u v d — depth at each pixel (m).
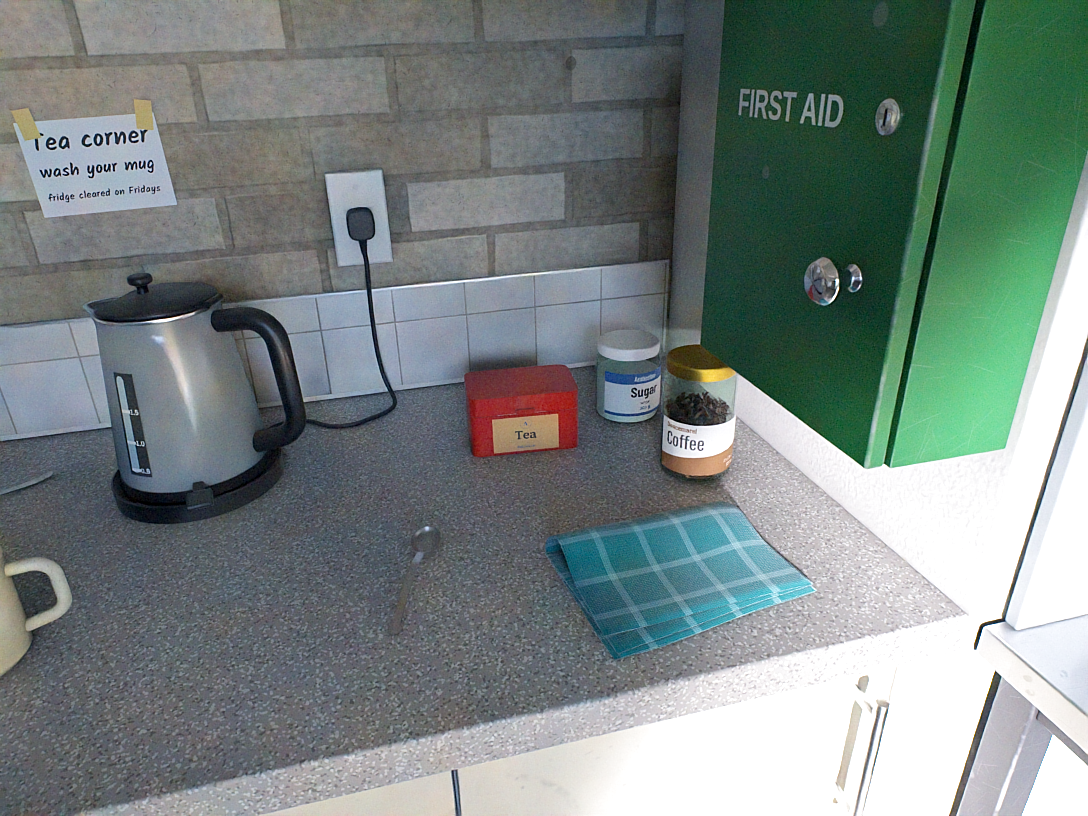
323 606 0.650
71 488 0.849
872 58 0.472
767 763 0.694
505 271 1.043
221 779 0.496
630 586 0.649
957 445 0.544
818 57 0.523
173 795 0.488
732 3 0.622
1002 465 0.564
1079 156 0.466
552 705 0.543
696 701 0.573
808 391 0.590
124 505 0.781
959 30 0.414
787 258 0.593
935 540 0.644
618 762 0.642
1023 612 0.599
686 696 0.568
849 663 0.599
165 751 0.518
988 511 0.583
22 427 0.964
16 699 0.566
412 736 0.522
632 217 1.055
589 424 0.949
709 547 0.689
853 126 0.498
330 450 0.910
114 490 0.797
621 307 1.099
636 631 0.601
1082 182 0.474
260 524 0.769
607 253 1.068
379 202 0.930
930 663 0.671
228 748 0.519
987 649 0.613
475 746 0.536
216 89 0.868
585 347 1.111
